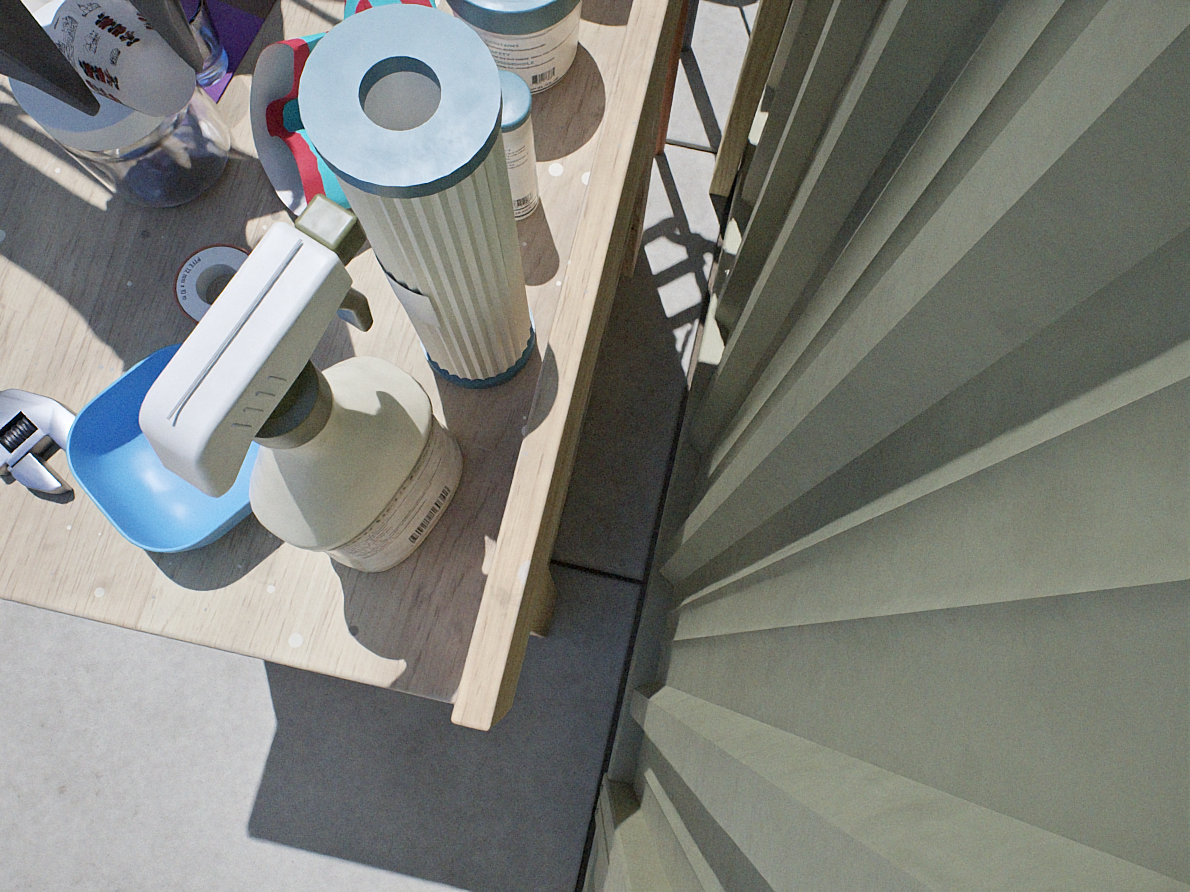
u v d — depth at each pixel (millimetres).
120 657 1372
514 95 485
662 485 1428
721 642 729
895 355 343
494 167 352
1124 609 193
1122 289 228
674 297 1488
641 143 557
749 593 656
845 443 440
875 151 545
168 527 536
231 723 1353
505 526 447
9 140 597
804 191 663
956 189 293
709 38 1583
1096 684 200
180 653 1374
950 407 329
